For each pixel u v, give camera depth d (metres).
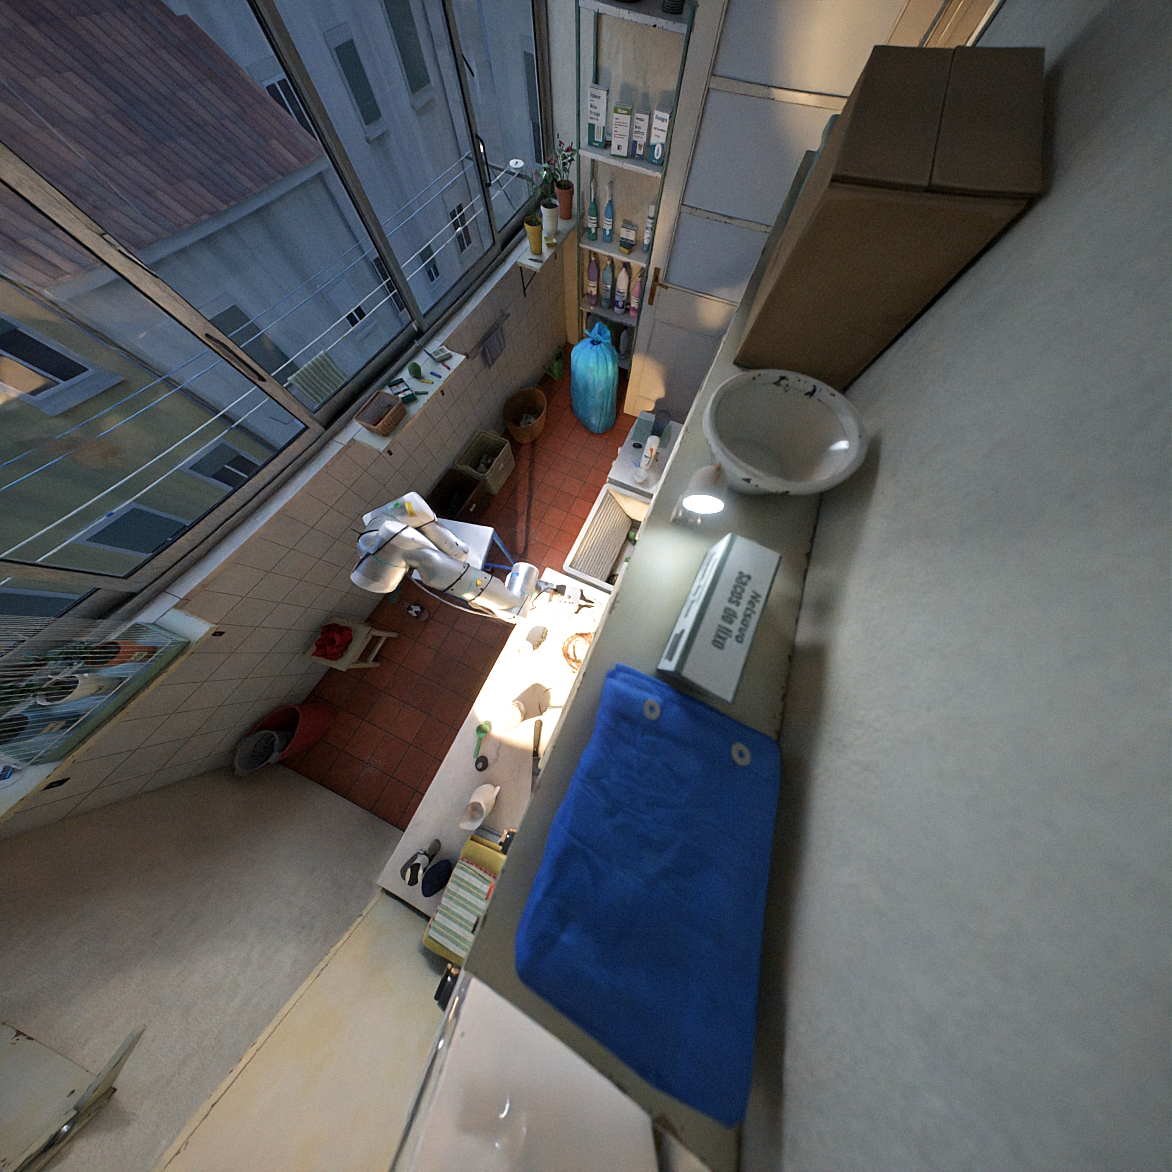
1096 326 0.233
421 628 2.034
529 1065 0.282
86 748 0.979
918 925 0.182
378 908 0.864
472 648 1.997
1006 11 0.655
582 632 1.187
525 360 2.579
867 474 0.370
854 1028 0.195
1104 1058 0.134
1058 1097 0.139
